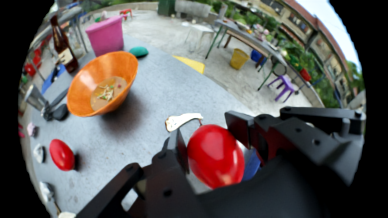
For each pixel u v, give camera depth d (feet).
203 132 0.268
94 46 0.608
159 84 0.725
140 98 0.639
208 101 0.739
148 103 0.635
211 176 0.211
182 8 6.317
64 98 0.457
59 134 0.330
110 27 0.561
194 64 2.095
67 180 0.226
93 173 0.342
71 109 0.287
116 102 0.392
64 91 0.471
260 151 0.168
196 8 5.863
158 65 0.825
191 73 0.849
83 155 0.364
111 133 0.488
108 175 0.373
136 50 0.778
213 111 0.707
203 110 0.694
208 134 0.256
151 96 0.664
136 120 0.565
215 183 0.209
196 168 0.236
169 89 0.721
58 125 0.350
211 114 0.692
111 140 0.470
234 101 0.798
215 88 0.820
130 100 0.616
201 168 0.226
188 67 0.882
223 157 0.214
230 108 0.753
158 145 0.529
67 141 0.346
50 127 0.298
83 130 0.431
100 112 0.341
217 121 0.676
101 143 0.442
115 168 0.406
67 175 0.243
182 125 0.614
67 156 0.246
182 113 0.652
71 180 0.245
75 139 0.381
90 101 0.476
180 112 0.652
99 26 0.463
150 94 0.670
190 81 0.799
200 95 0.751
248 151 0.613
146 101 0.639
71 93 0.332
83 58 0.722
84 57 0.733
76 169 0.300
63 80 0.519
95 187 0.306
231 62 4.397
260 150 0.168
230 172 0.203
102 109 0.334
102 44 0.634
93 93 0.509
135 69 0.505
